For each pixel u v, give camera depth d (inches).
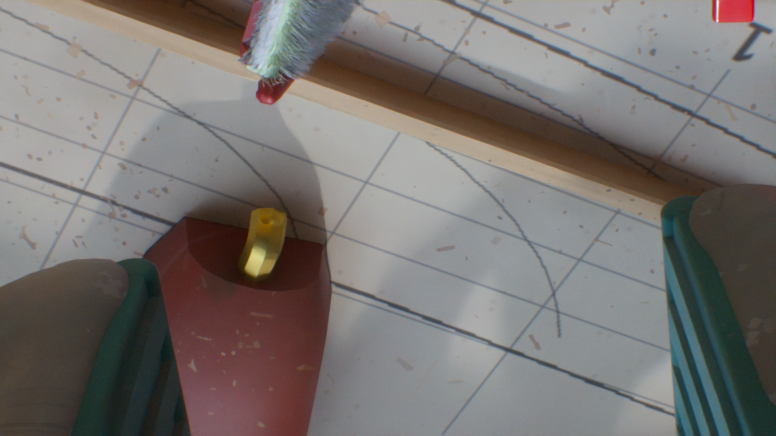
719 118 16.42
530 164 16.24
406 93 15.99
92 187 16.66
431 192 16.86
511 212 17.06
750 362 4.83
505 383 18.56
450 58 15.87
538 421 18.95
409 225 17.11
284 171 16.63
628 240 17.34
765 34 15.83
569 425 19.00
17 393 5.10
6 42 15.58
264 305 16.52
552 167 16.27
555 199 16.97
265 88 13.47
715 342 4.98
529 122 16.37
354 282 17.56
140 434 5.43
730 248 5.31
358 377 18.42
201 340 16.51
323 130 16.34
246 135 16.34
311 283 16.74
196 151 16.44
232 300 16.46
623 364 18.44
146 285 5.71
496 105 16.23
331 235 17.16
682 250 5.46
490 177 16.77
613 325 18.07
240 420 16.94
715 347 4.99
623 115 16.35
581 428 19.04
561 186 16.42
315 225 17.07
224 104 16.10
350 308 17.78
